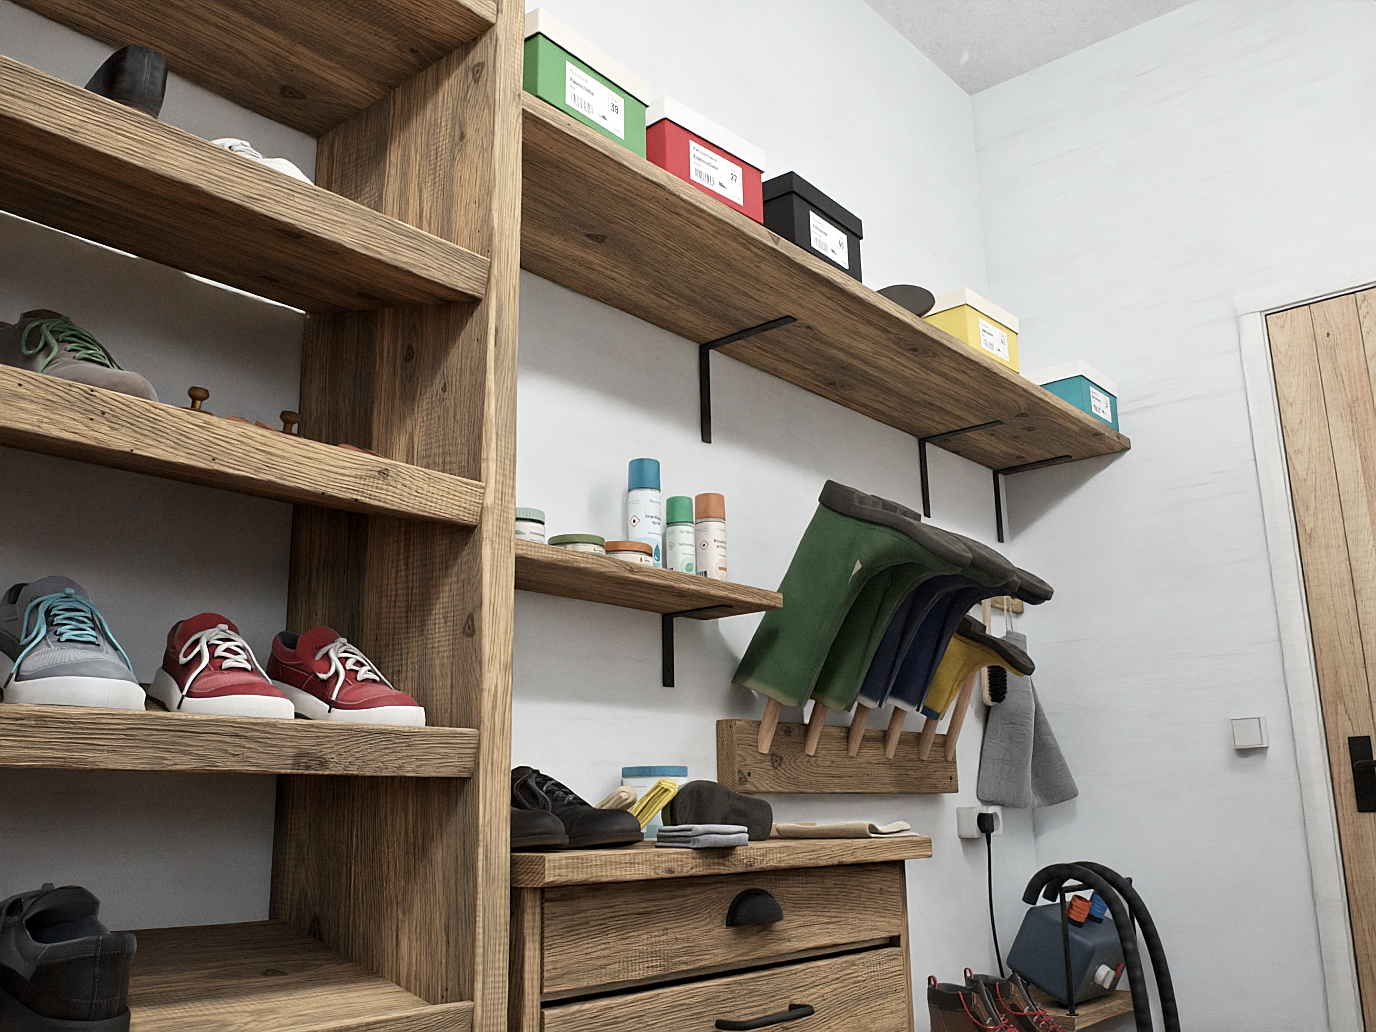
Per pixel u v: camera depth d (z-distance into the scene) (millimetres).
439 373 1327
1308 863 2456
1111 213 2992
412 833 1220
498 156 1334
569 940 1216
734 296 1971
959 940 2506
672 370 2103
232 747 988
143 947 1175
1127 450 2861
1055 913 2500
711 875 1400
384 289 1324
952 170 3148
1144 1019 2328
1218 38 2887
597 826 1337
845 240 1984
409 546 1307
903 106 2991
